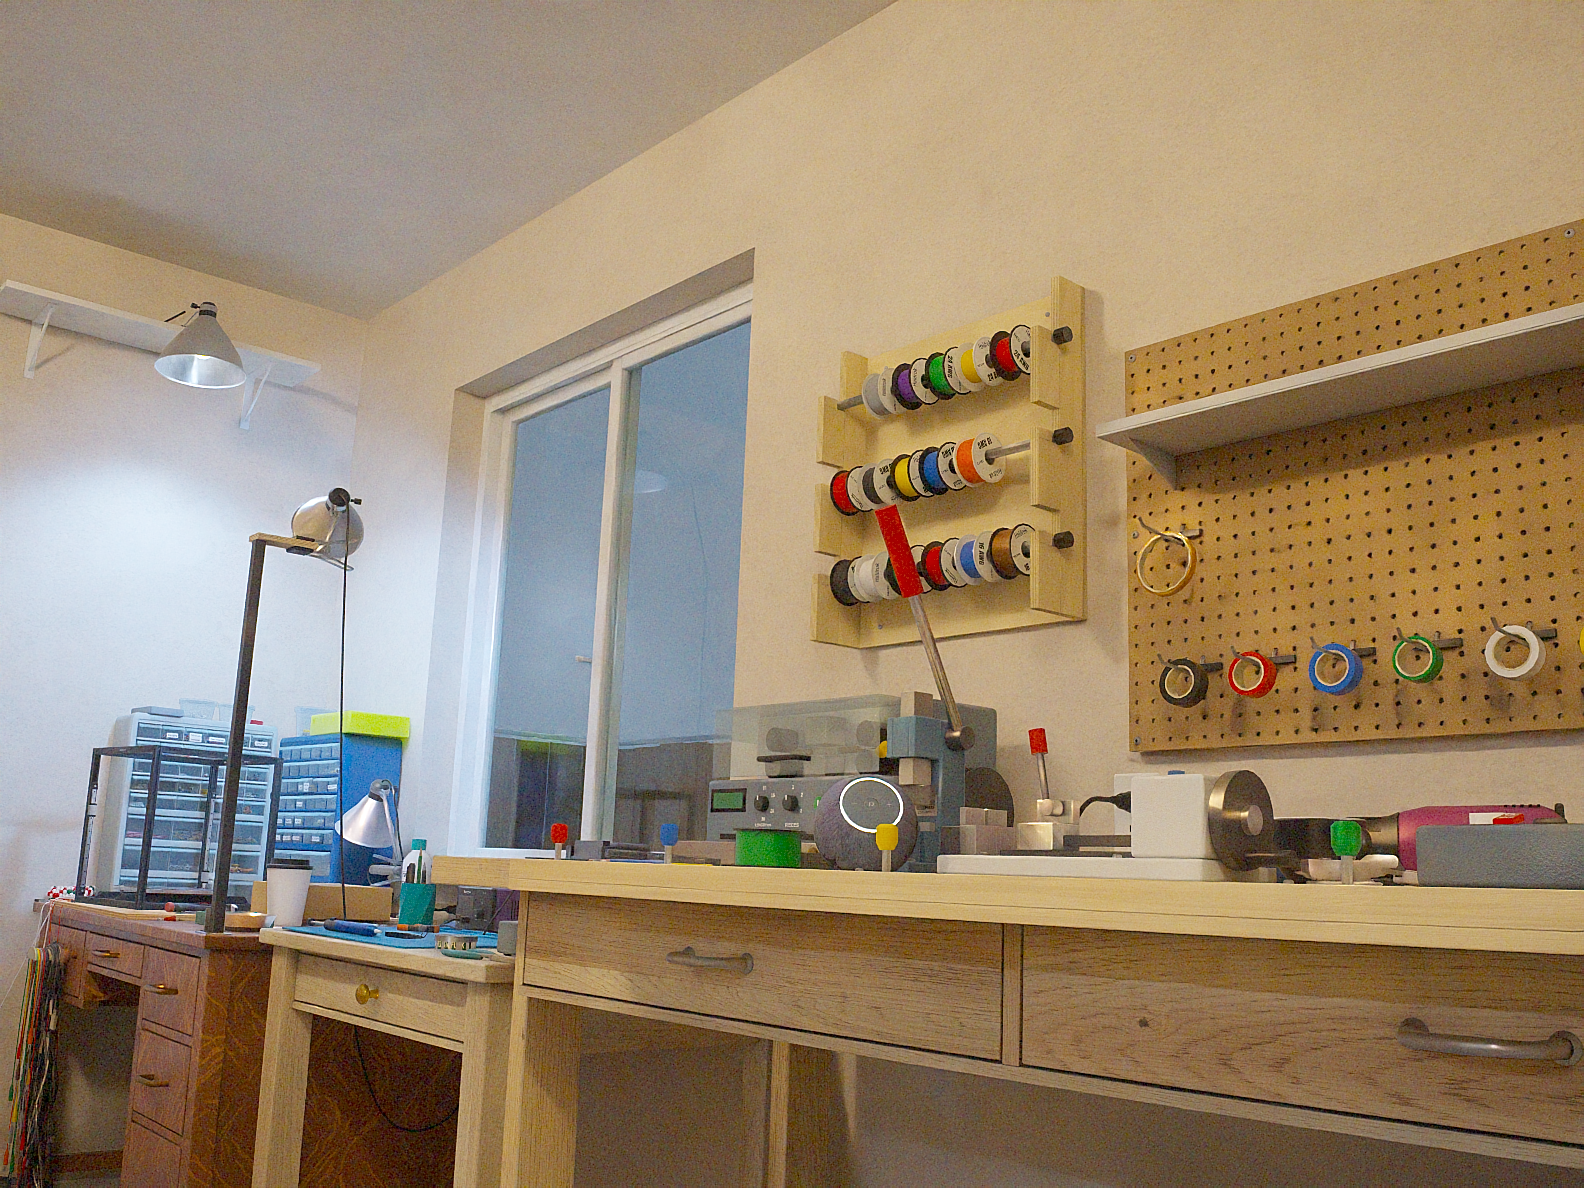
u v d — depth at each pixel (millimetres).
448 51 2703
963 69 2336
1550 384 1503
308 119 2971
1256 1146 1639
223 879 2435
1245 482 1775
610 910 1598
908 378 2156
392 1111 2599
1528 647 1478
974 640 2111
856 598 2196
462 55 2716
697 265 2838
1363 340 1682
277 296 3924
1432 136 1680
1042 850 1237
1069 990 1112
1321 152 1794
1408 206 1690
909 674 2201
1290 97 1843
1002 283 2188
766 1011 1374
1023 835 1248
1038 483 1923
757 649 2493
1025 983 1145
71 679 3433
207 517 3715
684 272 2869
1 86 2858
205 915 2426
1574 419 1478
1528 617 1482
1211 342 1848
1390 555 1612
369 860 3359
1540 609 1474
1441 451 1586
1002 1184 1905
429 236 3525
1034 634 2026
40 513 3433
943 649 2155
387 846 3215
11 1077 3223
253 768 3542
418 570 3567
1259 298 1831
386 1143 2582
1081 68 2135
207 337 3374
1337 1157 1563
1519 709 1474
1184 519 1835
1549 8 1591
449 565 3510
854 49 2568
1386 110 1733
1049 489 1938
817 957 1333
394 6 2560
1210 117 1937
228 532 3748
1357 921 812
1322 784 1656
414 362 3798
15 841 3299
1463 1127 869
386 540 3744
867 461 2338
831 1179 2146
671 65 2729
